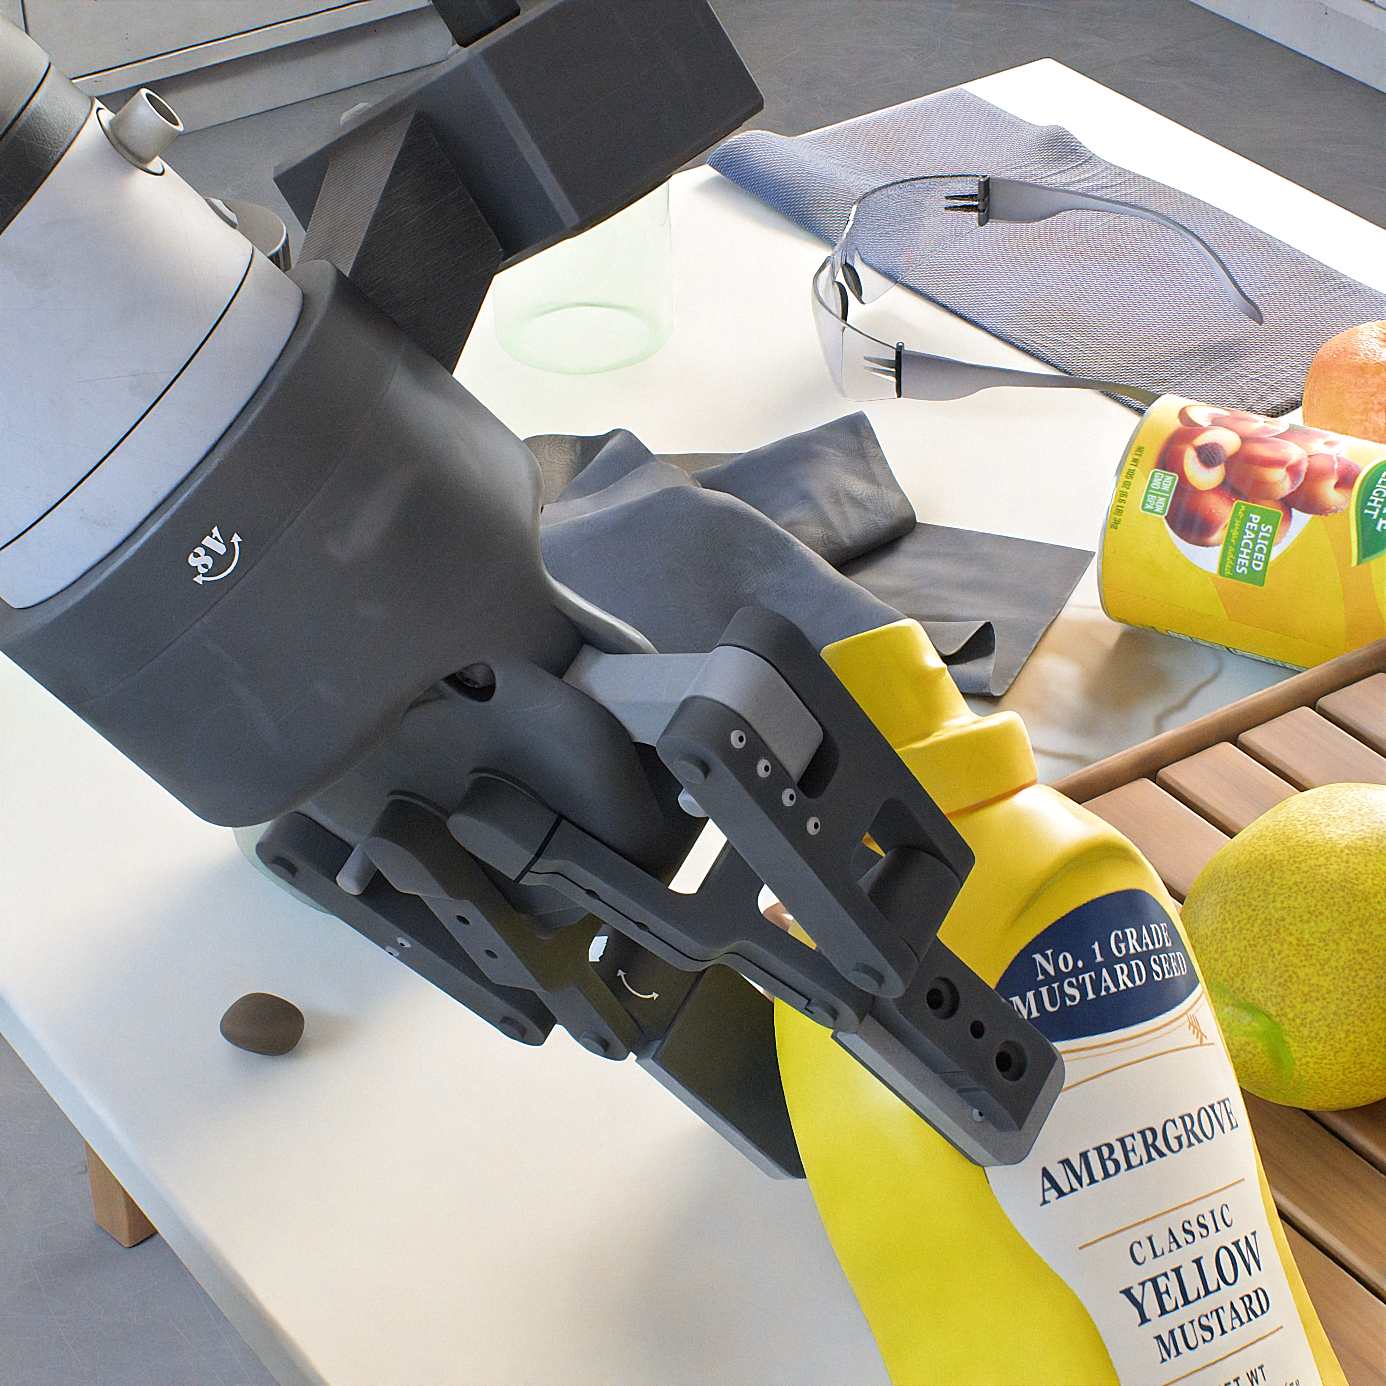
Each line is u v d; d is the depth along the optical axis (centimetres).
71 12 305.2
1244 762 95.8
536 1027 57.0
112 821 102.6
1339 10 319.7
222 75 319.5
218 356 46.9
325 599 47.0
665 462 119.5
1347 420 115.3
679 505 109.2
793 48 333.6
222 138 319.3
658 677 47.8
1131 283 129.8
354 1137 90.4
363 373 47.7
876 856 51.4
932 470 118.8
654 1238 86.9
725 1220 87.4
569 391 124.2
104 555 47.0
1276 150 311.5
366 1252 86.7
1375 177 306.3
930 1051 51.5
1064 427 121.1
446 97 50.8
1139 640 109.4
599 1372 83.0
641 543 109.0
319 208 53.1
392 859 52.3
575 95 50.8
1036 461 119.2
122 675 47.5
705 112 52.2
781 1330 84.0
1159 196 136.0
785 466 115.2
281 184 55.0
